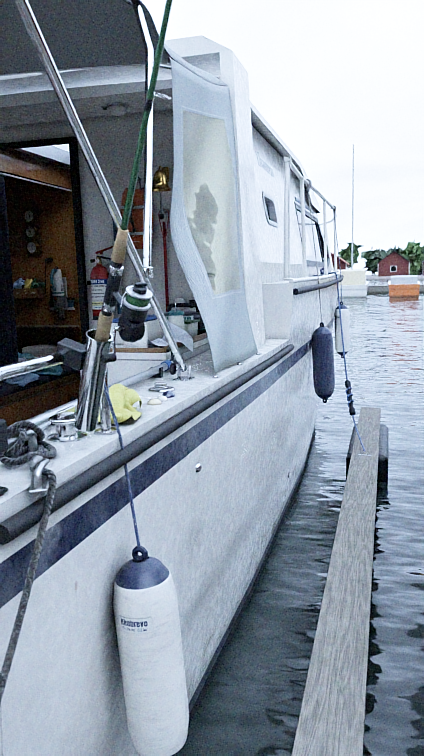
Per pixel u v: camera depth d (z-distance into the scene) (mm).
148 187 1793
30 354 5101
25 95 3099
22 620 973
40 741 1173
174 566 1828
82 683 1320
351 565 2598
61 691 1234
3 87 3139
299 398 3976
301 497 4397
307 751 1597
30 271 5293
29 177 4382
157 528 1661
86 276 3574
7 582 1021
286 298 3279
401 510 4110
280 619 2857
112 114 3163
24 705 1107
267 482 3120
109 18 2209
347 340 6084
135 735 1421
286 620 2847
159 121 3301
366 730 2153
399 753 2046
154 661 1375
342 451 5492
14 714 1078
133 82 2941
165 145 3315
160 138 3316
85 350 1188
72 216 5057
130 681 1397
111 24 2263
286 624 2815
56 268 5222
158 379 2130
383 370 9862
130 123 3346
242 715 2243
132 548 1510
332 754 1584
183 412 1733
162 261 3434
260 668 2507
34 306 5342
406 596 3028
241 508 2594
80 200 3490
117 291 1121
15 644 954
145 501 1561
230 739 2129
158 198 3377
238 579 2702
